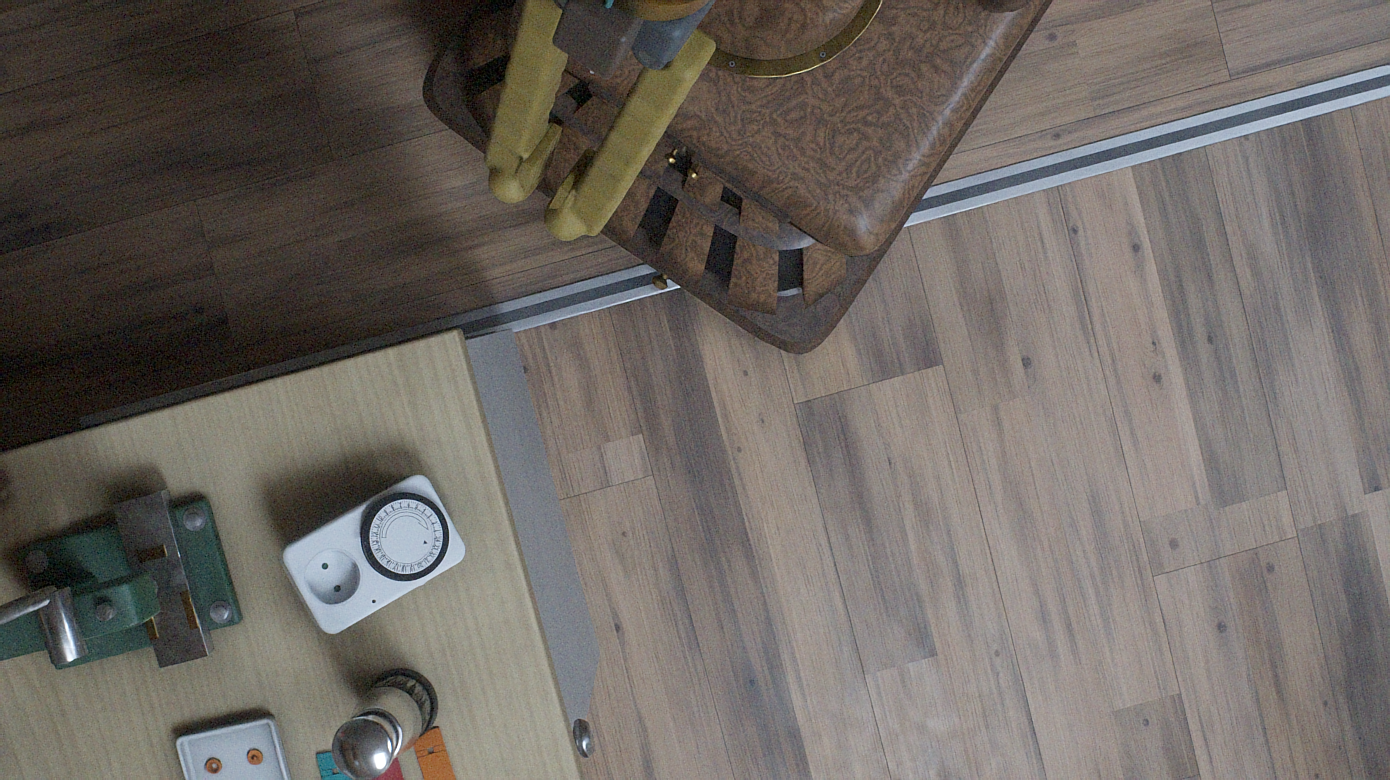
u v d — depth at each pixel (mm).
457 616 1278
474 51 1672
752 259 1649
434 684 1282
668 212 1668
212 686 1283
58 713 1286
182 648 1247
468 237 2040
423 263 2043
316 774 1287
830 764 2074
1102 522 2053
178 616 1246
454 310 2045
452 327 2044
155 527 1242
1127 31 2019
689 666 2068
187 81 2032
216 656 1282
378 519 1209
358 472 1273
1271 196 2029
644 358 2047
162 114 2035
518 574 1276
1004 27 1366
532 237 2040
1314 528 2051
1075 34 2020
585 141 1630
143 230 2043
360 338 2048
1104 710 2067
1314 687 2063
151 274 2046
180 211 2042
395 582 1216
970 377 2044
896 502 2054
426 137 2034
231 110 2034
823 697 2069
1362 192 2027
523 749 1284
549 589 1658
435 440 1271
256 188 2039
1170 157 2027
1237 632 2060
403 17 2026
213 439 1272
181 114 2035
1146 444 2047
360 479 1273
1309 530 2052
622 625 2066
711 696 2070
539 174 936
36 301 2049
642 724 2073
